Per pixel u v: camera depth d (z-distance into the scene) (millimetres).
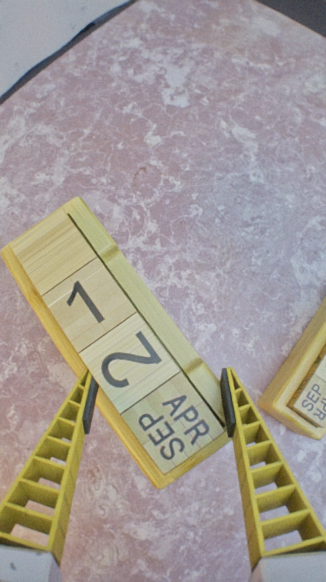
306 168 414
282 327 362
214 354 355
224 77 452
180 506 316
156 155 415
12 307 365
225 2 499
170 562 301
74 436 130
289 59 465
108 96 440
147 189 403
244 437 138
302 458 327
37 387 344
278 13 495
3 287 371
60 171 409
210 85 447
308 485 320
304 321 364
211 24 483
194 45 469
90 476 322
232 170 411
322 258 383
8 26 382
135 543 305
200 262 380
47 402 340
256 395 344
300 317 365
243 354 355
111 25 480
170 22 483
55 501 114
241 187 405
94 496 317
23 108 435
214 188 404
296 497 111
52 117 431
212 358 354
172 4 495
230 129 427
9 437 330
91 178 406
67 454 130
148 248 384
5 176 407
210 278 376
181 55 462
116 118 430
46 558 89
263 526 101
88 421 143
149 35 474
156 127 427
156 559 301
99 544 305
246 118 433
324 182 409
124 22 482
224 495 318
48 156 415
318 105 442
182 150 418
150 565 300
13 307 365
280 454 124
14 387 344
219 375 349
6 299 368
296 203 401
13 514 107
